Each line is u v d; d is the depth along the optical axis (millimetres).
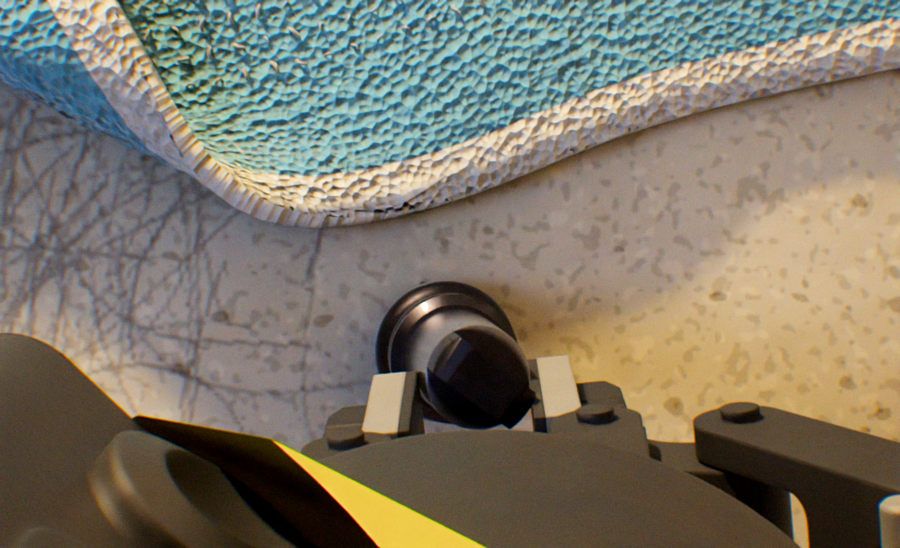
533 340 347
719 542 123
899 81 353
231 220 343
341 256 344
